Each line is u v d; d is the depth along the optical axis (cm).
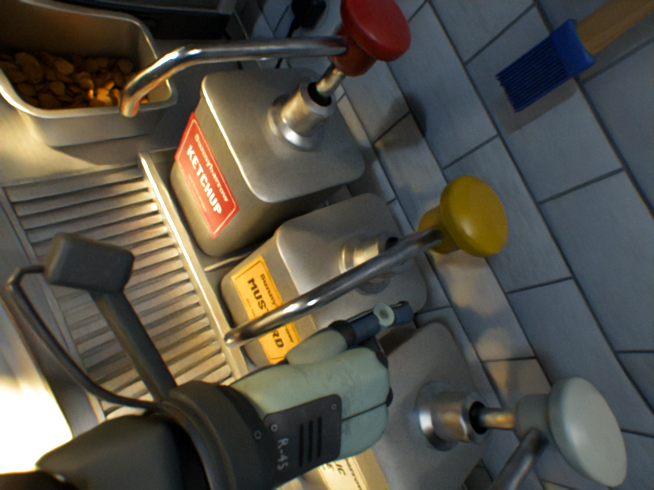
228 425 13.9
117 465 11.7
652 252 31.1
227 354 42.0
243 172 31.3
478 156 39.2
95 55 44.9
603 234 33.1
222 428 13.7
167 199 42.8
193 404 14.2
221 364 43.3
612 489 41.0
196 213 42.1
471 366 48.6
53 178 39.0
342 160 37.2
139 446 12.0
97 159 43.4
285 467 16.3
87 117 38.2
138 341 14.7
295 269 30.8
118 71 46.5
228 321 45.2
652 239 30.9
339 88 50.6
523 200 37.3
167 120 49.5
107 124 41.0
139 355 14.7
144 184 43.9
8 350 34.1
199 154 36.6
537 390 42.7
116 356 38.1
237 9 61.2
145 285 41.6
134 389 37.2
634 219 31.2
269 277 34.0
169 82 43.0
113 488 11.6
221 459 13.3
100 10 41.3
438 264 47.3
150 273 41.3
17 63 42.0
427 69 40.3
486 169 39.0
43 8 38.7
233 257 44.8
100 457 11.6
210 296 42.0
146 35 43.3
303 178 34.0
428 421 31.4
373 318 22.0
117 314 14.3
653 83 28.3
